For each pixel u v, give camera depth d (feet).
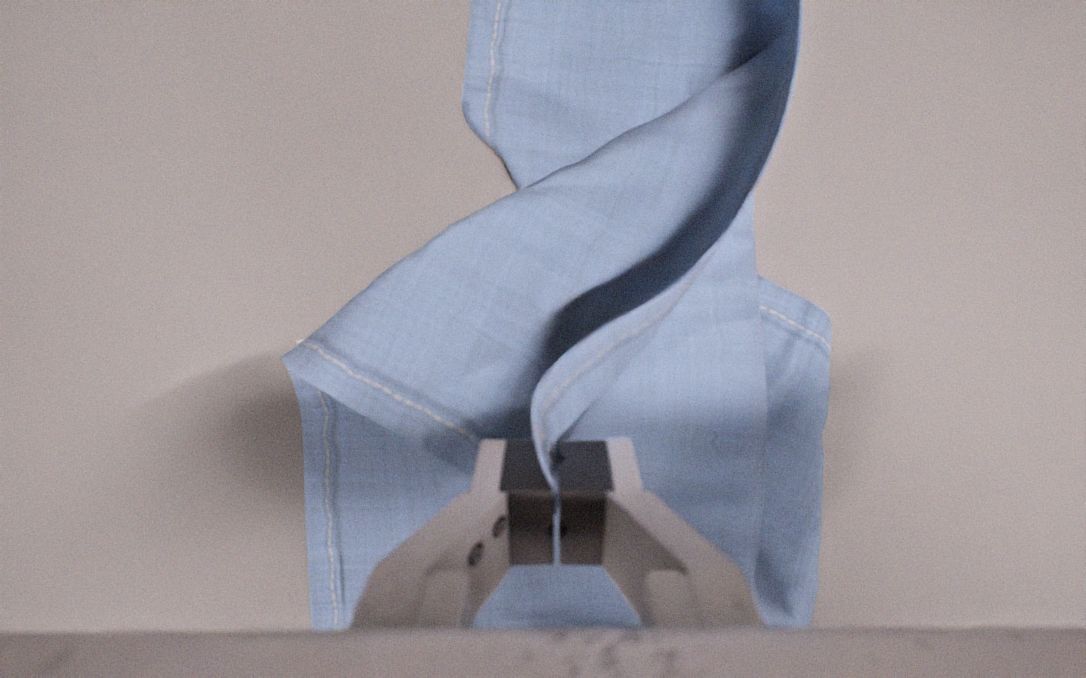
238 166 0.500
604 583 0.504
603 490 0.280
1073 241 0.493
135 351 0.506
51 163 0.502
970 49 0.489
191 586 0.513
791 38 0.386
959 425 0.499
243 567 0.512
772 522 0.488
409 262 0.407
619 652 0.168
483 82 0.485
